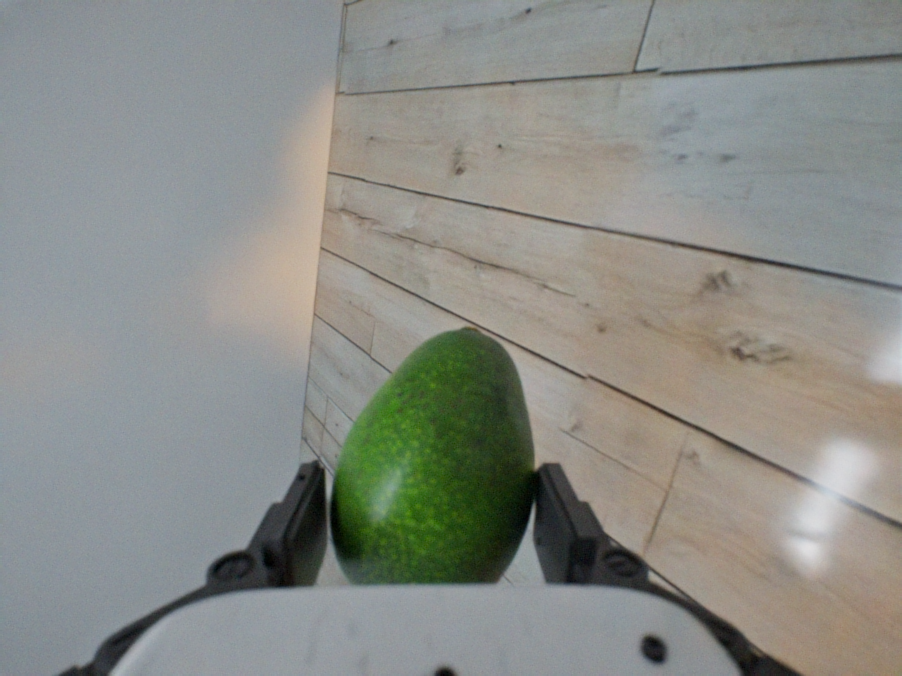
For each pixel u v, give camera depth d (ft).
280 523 0.397
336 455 1.769
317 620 0.255
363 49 1.474
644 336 0.807
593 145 0.865
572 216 0.907
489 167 1.074
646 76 0.783
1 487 1.429
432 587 0.279
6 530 1.475
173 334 1.577
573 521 0.406
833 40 0.597
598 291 0.871
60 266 1.336
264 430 1.908
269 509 0.459
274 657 0.234
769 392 0.668
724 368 0.712
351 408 1.657
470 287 1.144
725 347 0.709
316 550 0.467
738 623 0.715
